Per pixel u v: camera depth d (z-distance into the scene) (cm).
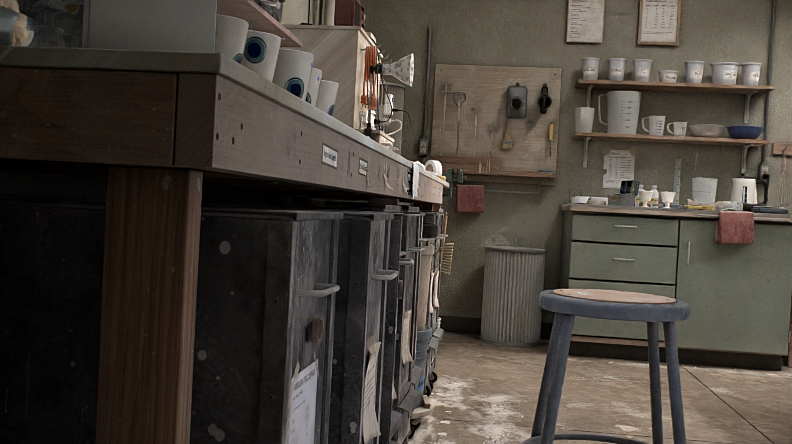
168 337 86.2
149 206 86.3
